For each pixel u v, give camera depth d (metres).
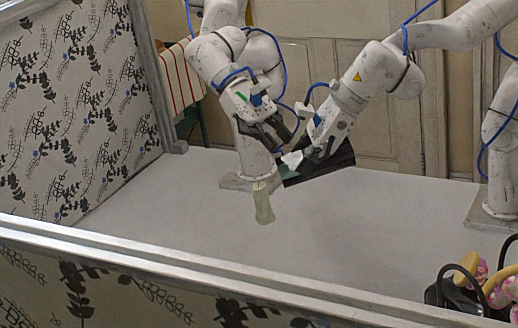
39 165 2.007
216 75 1.581
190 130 3.590
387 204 1.999
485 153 2.877
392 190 2.059
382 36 2.853
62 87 2.041
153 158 2.441
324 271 1.778
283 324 0.666
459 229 1.851
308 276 1.770
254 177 2.183
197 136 3.588
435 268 1.728
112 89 2.232
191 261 0.737
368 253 1.816
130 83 2.292
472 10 1.460
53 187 2.061
